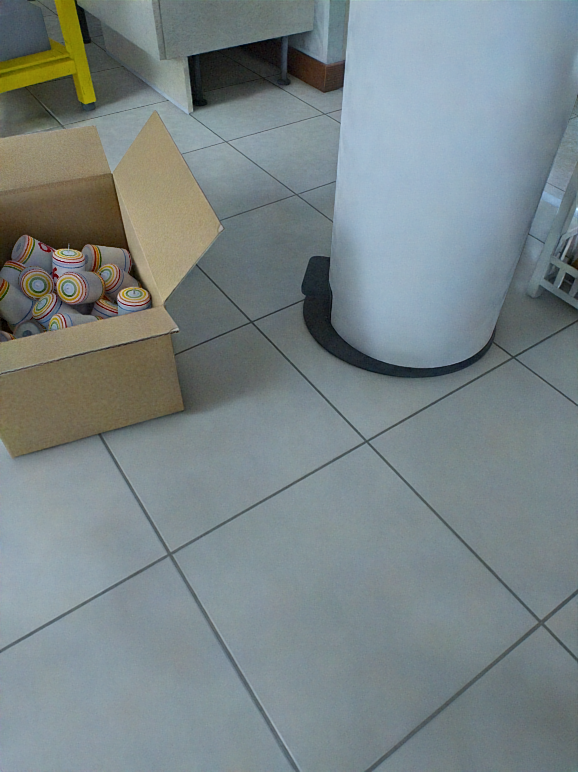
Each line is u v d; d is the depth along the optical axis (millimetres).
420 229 790
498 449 883
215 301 1112
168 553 761
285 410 930
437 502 819
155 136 930
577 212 1343
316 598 723
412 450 880
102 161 1019
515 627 703
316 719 633
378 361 984
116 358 797
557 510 813
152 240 839
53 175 990
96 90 1793
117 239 1098
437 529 790
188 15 1517
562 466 863
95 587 729
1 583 731
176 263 775
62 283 916
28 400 792
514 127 687
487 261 832
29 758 605
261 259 1206
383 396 953
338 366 998
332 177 1444
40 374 769
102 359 789
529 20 603
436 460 868
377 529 789
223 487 831
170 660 672
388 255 839
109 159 1492
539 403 947
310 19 1719
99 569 745
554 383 978
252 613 710
